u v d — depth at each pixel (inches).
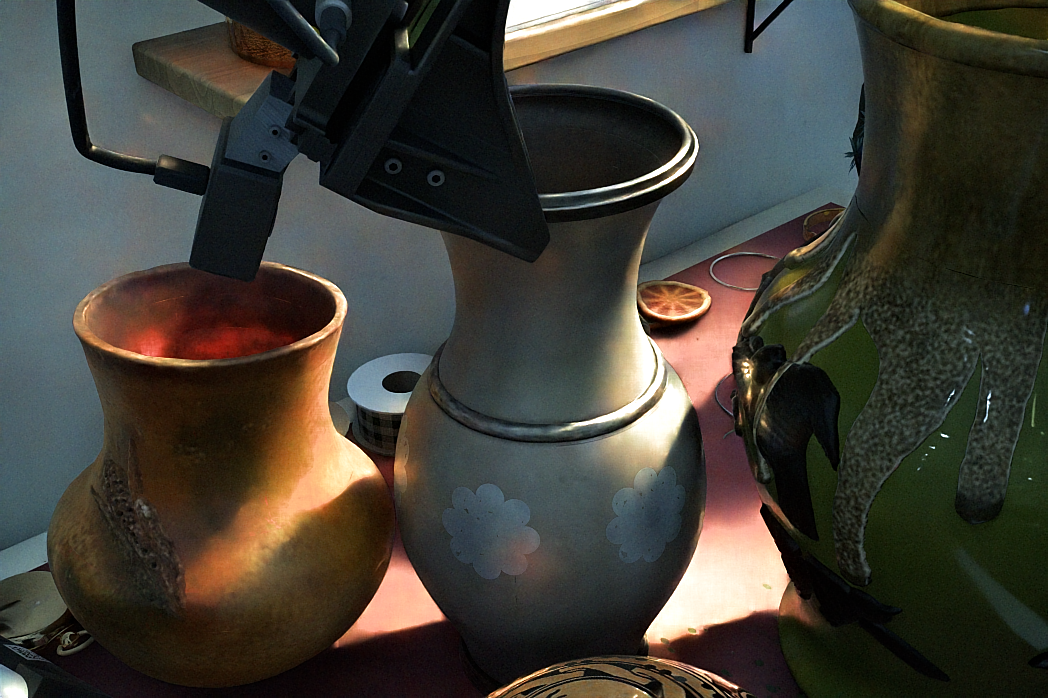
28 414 28.90
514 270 19.61
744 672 25.04
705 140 40.47
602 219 18.77
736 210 42.89
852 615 21.14
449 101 16.77
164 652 22.43
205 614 22.00
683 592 26.98
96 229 28.25
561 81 35.52
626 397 21.15
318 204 31.81
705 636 25.88
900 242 19.36
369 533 23.77
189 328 24.79
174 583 22.05
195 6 27.77
